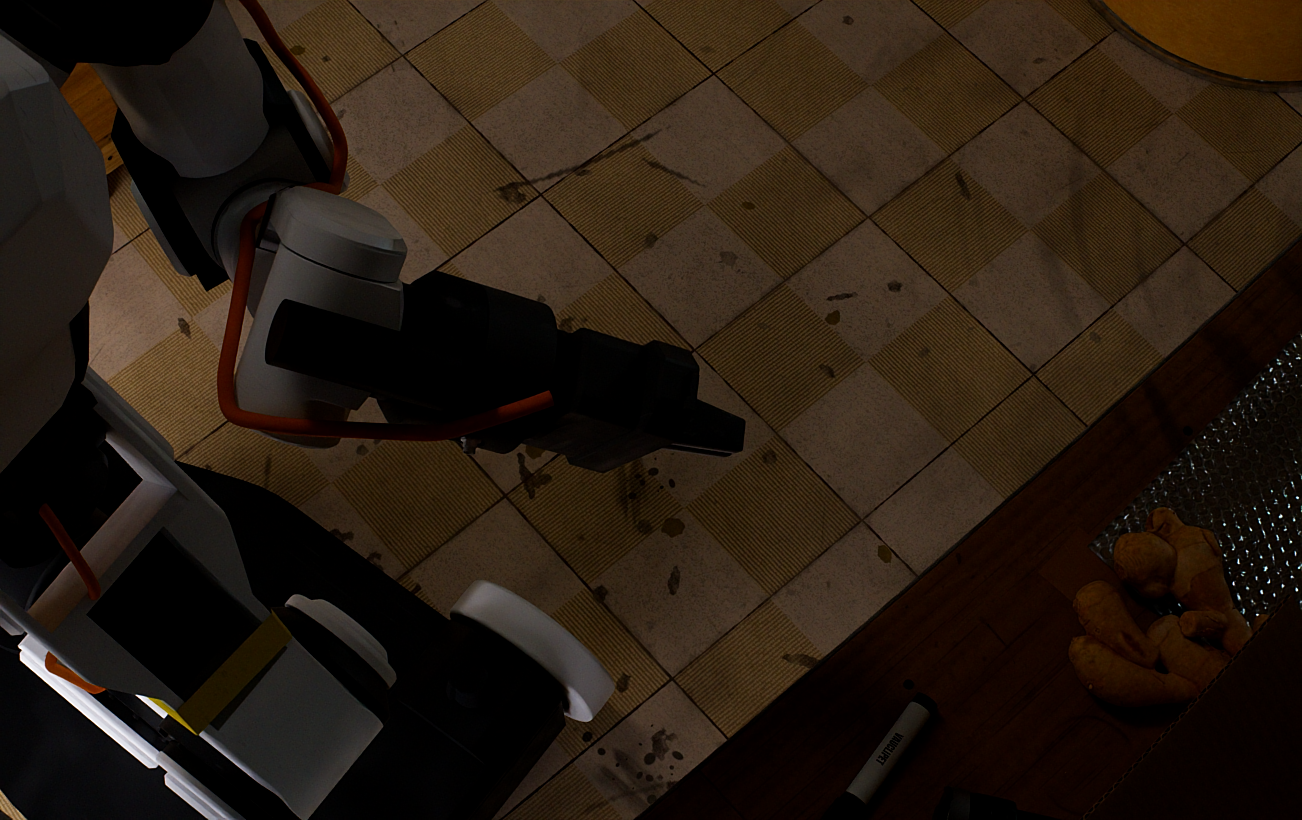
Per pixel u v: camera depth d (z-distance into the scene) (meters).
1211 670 1.128
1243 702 0.886
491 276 2.171
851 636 1.168
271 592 1.814
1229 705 0.881
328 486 2.047
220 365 0.876
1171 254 2.228
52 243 0.817
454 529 2.032
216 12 0.937
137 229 2.180
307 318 0.821
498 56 2.309
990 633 1.171
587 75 2.301
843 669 1.157
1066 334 2.172
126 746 1.594
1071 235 2.232
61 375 0.938
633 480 2.067
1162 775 0.864
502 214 2.208
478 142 2.251
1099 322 2.181
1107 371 2.153
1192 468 1.228
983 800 1.076
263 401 0.865
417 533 2.028
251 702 1.252
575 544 2.031
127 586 1.194
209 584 1.255
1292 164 2.297
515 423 0.907
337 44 2.308
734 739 1.136
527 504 2.049
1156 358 2.164
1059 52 2.353
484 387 0.890
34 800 1.709
